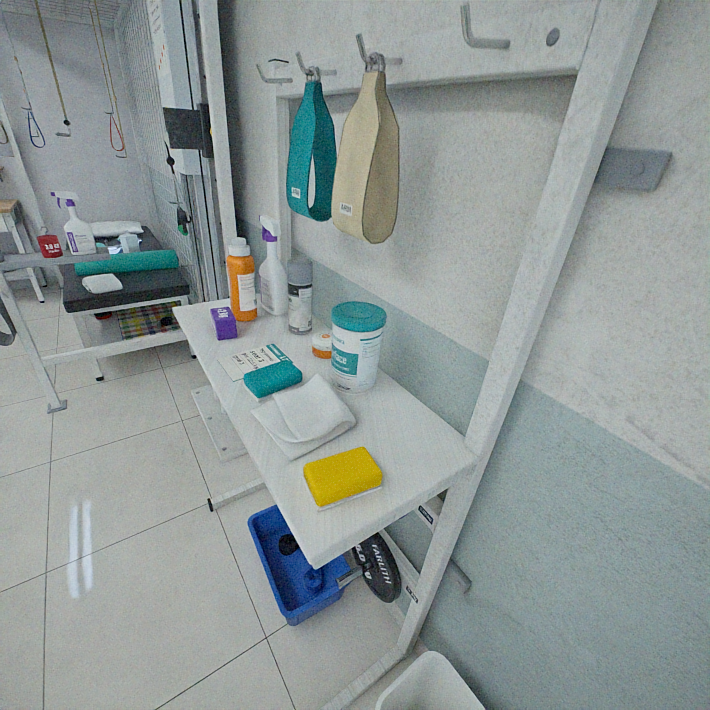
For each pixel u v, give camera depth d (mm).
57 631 1102
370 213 695
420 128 635
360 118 572
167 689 1008
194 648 1098
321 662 1092
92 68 2910
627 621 530
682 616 464
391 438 655
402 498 545
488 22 434
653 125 375
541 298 478
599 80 357
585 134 380
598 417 499
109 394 2110
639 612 511
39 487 1540
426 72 527
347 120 600
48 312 2945
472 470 647
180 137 1142
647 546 482
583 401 511
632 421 463
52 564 1273
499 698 839
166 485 1603
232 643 1117
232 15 1148
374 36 670
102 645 1083
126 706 968
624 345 450
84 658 1051
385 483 567
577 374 509
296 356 875
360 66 638
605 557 537
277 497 532
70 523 1413
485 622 816
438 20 552
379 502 537
